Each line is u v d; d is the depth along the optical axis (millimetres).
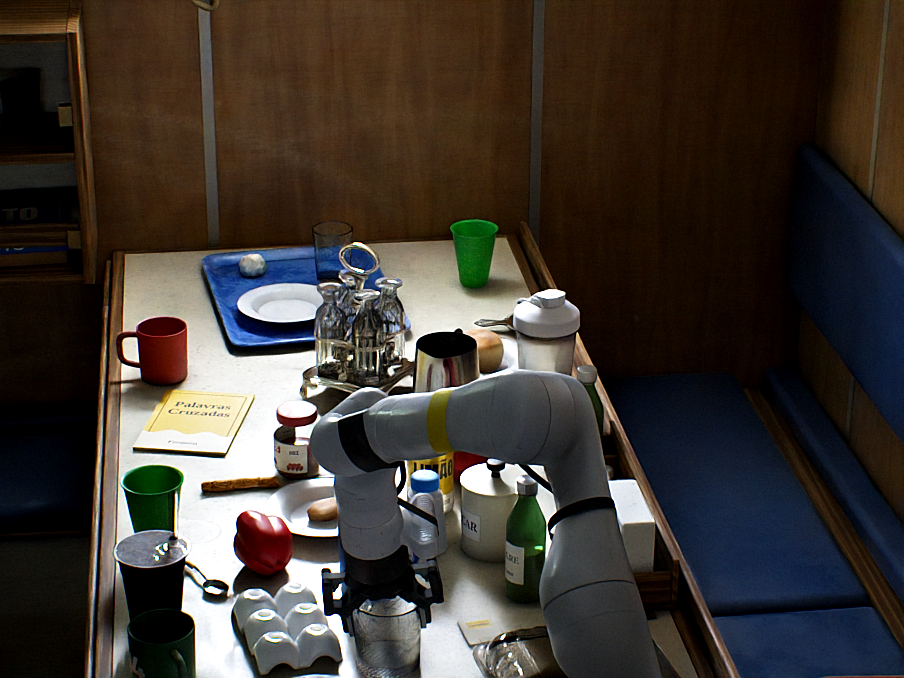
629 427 3799
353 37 3682
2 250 3546
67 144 3486
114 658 2528
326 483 2906
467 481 2738
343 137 3754
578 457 1982
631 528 2601
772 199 3927
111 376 3276
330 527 2819
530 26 3720
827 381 3884
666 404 3890
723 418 3838
